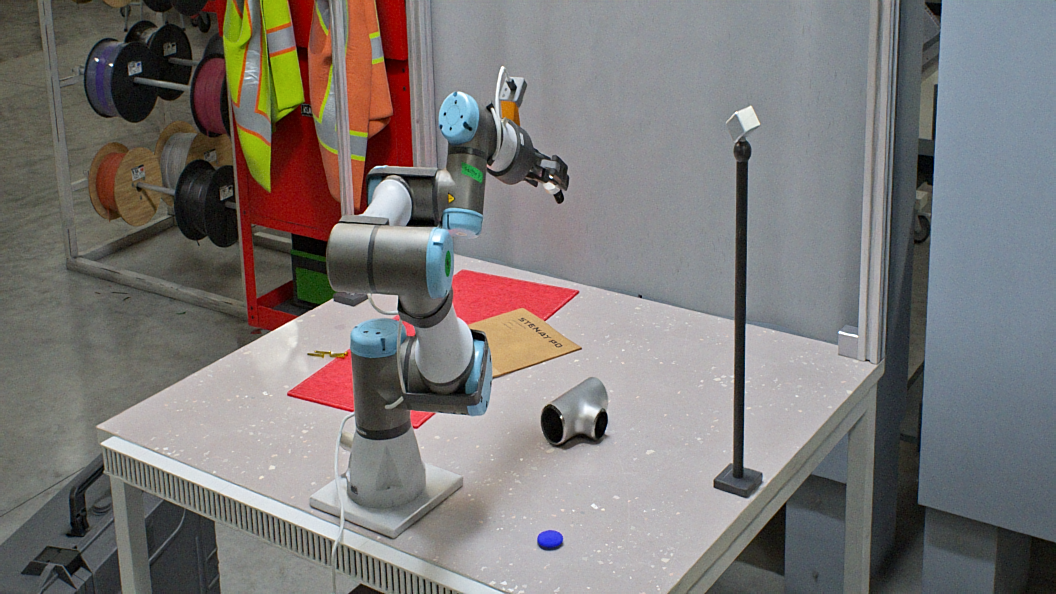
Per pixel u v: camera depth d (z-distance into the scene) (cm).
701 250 278.9
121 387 507.2
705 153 273.8
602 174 289.9
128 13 1123.2
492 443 236.2
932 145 368.8
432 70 309.2
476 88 305.7
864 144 254.9
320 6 437.3
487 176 309.4
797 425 237.4
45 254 636.1
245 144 464.4
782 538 399.3
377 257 191.5
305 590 385.9
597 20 282.6
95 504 308.5
